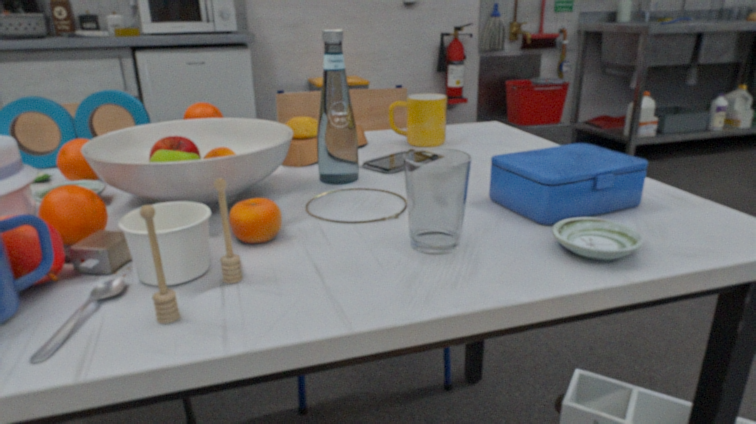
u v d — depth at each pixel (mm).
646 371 1554
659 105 4296
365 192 818
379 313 488
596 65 4006
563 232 623
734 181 3225
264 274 565
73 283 553
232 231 639
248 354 436
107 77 2587
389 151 1056
